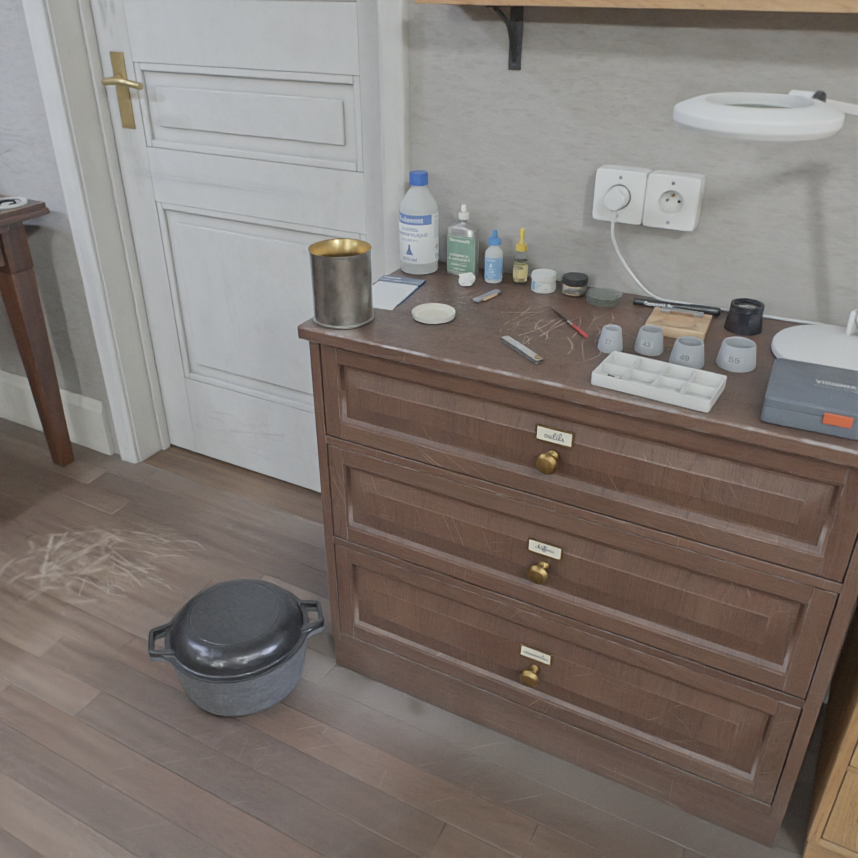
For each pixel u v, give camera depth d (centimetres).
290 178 180.2
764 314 133.1
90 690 161.2
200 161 190.5
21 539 203.9
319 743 150.1
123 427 229.9
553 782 142.8
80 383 233.5
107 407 232.2
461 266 148.9
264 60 170.3
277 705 157.9
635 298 136.8
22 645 171.9
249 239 194.4
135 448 233.2
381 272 179.4
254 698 151.5
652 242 136.9
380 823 136.0
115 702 158.6
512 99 137.8
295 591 186.7
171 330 221.0
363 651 161.0
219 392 222.6
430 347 122.0
